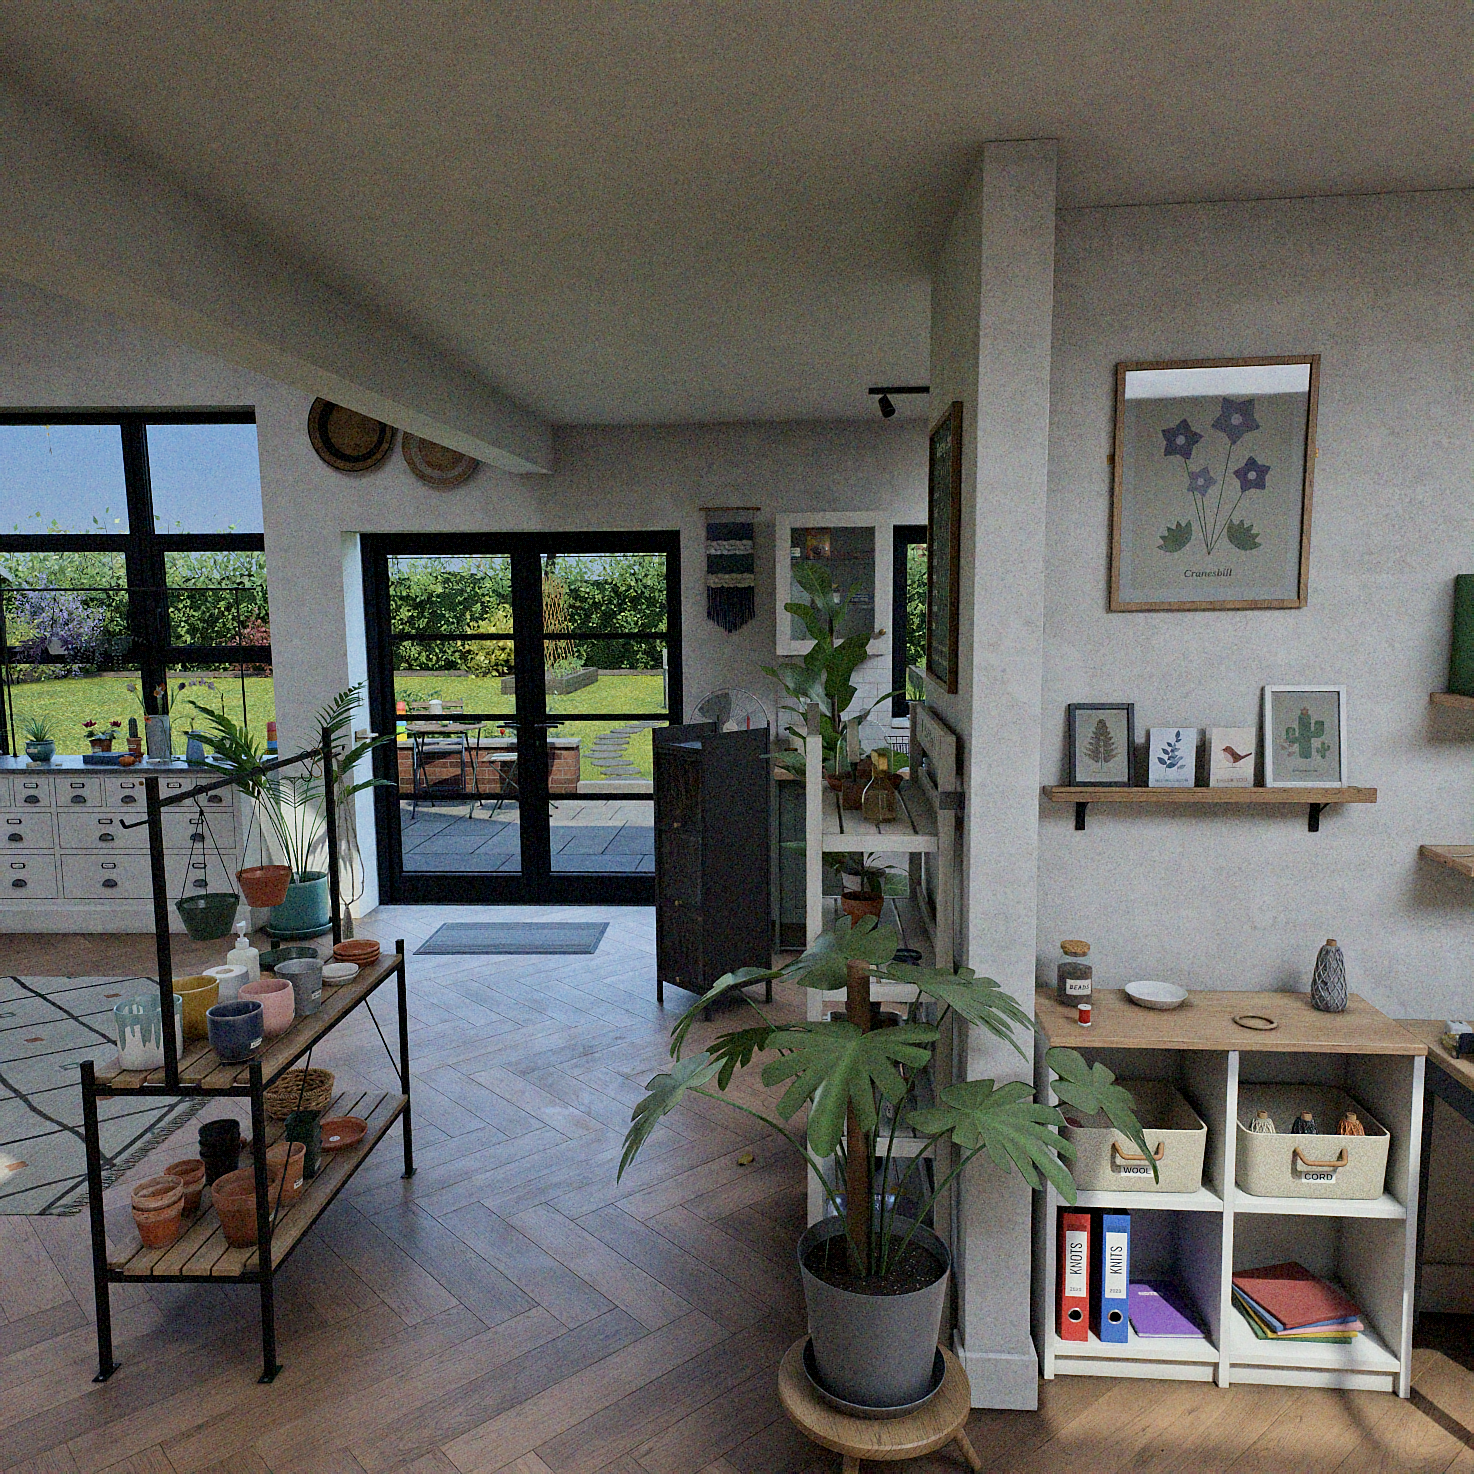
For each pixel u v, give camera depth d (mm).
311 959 3166
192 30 1852
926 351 4325
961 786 2619
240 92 2072
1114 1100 2323
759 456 6129
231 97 2093
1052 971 2949
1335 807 2854
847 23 1829
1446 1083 2728
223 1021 2718
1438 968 2888
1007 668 2435
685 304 3574
